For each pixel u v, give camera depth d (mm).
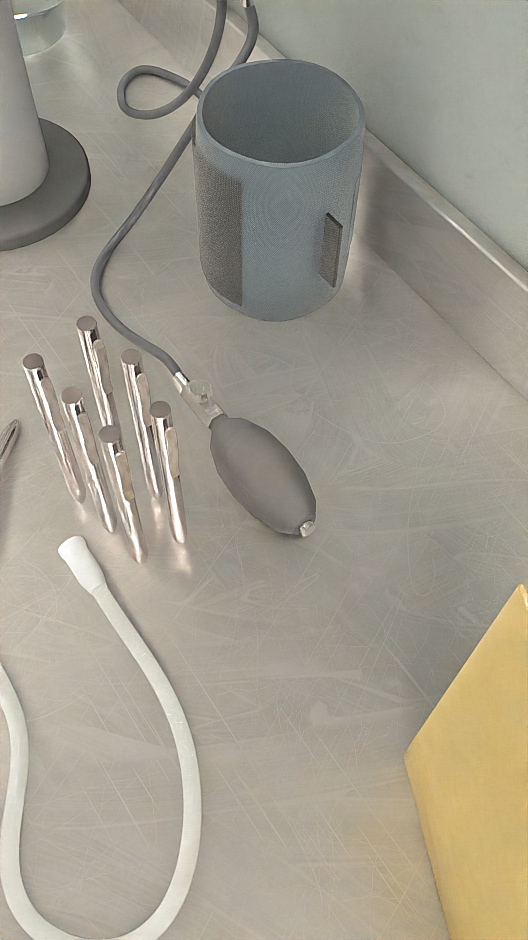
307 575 511
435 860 420
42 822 440
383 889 426
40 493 538
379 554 519
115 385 581
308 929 417
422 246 590
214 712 469
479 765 327
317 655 486
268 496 496
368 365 592
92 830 438
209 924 417
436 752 387
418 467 550
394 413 572
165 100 734
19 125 606
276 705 472
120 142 706
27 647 487
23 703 471
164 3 730
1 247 640
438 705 372
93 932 415
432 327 610
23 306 616
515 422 569
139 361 415
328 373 588
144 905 421
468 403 576
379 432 564
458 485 544
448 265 576
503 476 548
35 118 625
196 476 545
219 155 505
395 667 483
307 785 450
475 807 340
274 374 587
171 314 613
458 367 592
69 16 795
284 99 568
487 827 328
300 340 602
